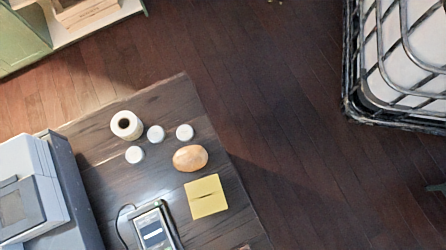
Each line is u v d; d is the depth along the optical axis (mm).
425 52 1044
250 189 1685
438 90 1233
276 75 1884
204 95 1871
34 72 1992
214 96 1865
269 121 1797
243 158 1739
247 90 1865
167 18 2055
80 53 2012
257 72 1898
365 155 1705
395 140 1720
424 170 1659
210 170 810
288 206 1647
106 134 857
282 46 1943
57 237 671
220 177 803
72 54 2014
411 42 1089
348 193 1649
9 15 1529
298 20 1995
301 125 1779
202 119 855
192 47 1977
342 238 1581
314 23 1981
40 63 2010
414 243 1549
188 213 780
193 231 766
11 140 647
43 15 1969
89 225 733
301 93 1839
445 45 973
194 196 690
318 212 1629
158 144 840
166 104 875
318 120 1782
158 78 1923
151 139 823
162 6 2088
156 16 2065
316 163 1708
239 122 1805
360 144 1726
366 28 1569
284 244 1590
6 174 624
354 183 1663
